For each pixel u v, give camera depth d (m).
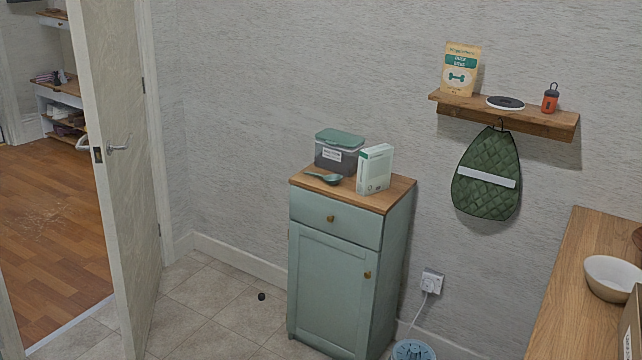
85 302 2.473
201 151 2.606
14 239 2.910
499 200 1.787
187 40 2.377
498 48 1.664
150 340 2.275
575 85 1.584
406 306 2.265
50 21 3.823
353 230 1.858
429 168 1.955
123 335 1.958
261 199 2.503
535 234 1.828
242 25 2.177
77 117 3.926
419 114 1.896
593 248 1.476
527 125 1.688
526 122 1.687
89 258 2.787
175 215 2.724
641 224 1.614
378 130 2.013
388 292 2.085
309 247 2.013
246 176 2.499
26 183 3.504
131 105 2.048
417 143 1.944
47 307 2.429
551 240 1.805
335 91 2.052
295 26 2.040
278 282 2.638
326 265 2.000
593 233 1.551
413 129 1.931
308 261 2.045
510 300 1.978
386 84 1.922
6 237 2.923
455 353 2.197
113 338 2.274
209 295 2.564
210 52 2.329
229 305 2.506
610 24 1.477
